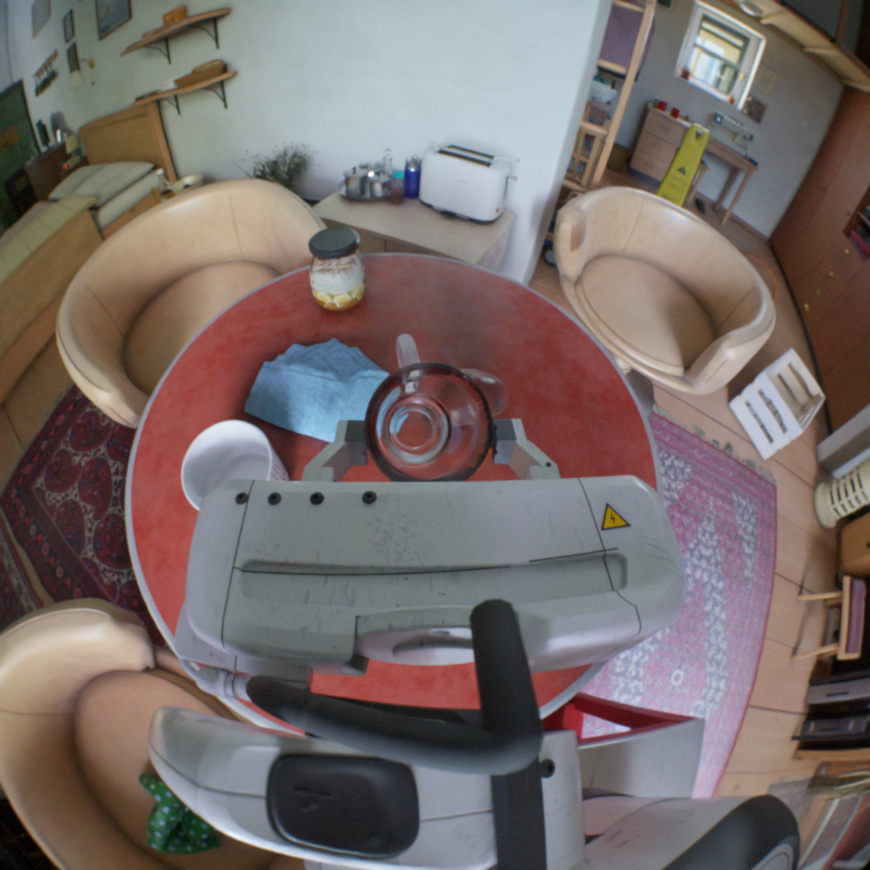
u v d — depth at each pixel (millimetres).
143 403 643
